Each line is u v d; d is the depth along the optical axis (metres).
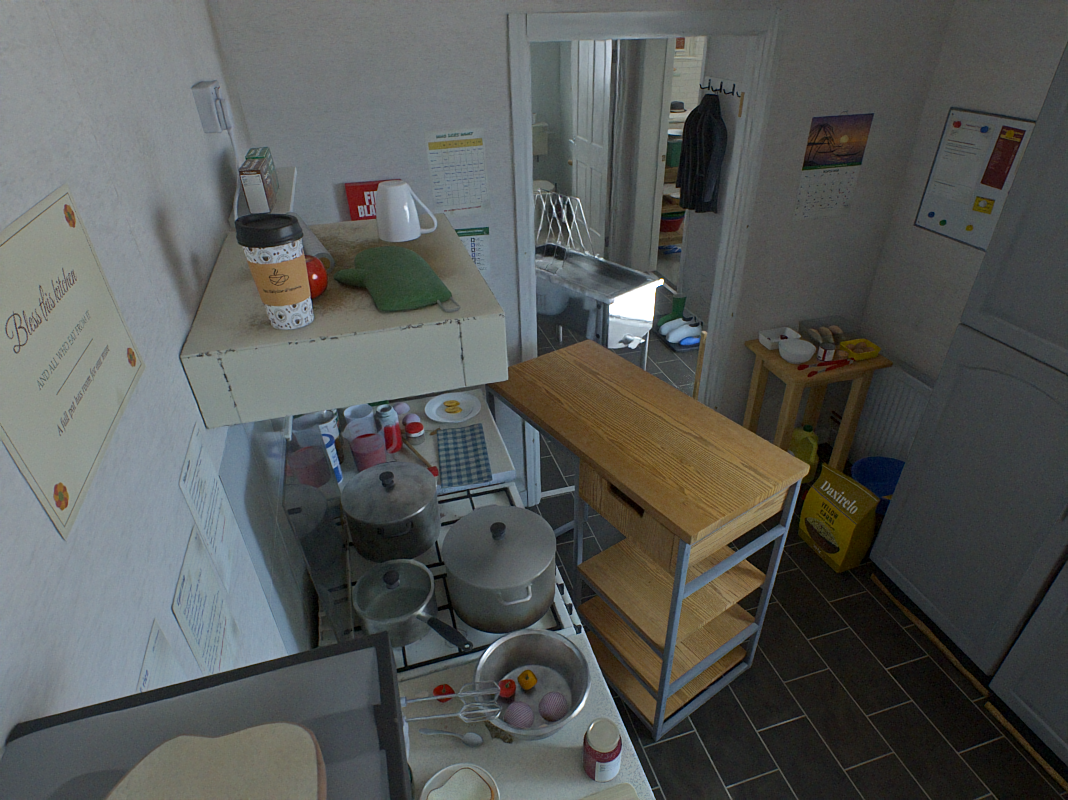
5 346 0.477
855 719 2.232
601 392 2.209
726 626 2.258
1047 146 1.717
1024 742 2.139
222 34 1.793
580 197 6.291
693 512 1.689
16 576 0.442
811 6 2.307
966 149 2.507
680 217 6.025
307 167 2.092
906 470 2.385
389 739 0.399
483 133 2.198
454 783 1.159
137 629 0.610
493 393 2.307
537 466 3.068
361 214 2.178
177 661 0.688
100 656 0.534
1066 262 1.718
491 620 1.426
